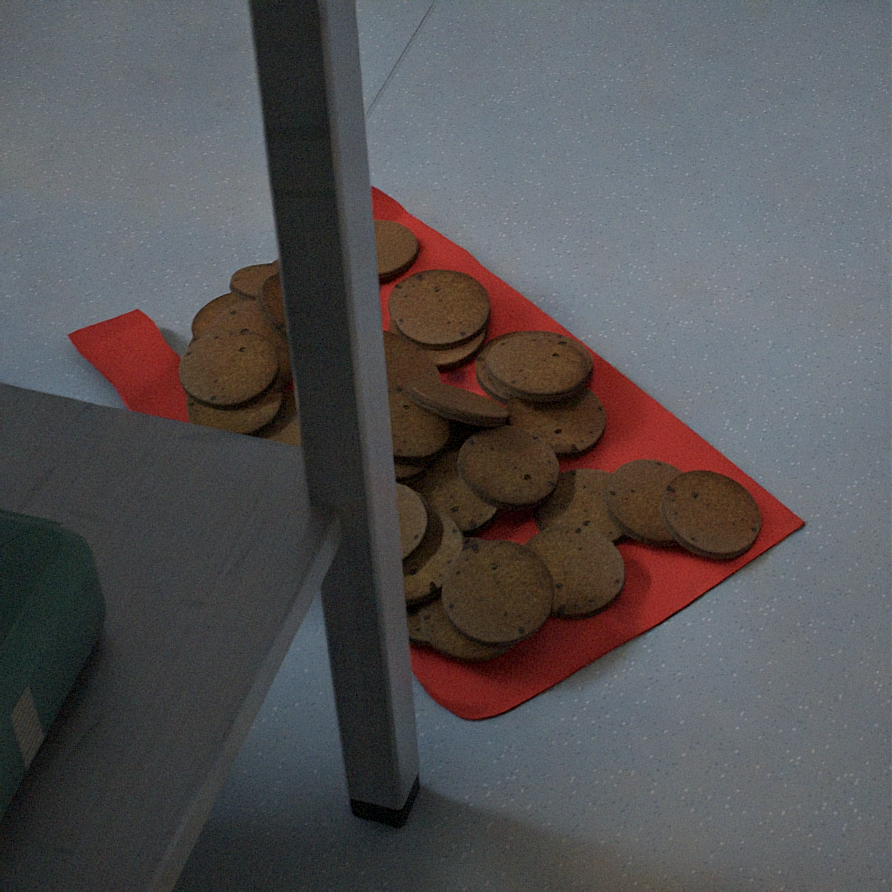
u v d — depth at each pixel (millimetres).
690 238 1672
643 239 1673
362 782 1264
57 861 945
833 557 1432
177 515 1095
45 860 946
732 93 1807
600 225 1687
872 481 1480
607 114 1790
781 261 1649
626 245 1668
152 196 1734
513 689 1359
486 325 1563
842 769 1308
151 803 967
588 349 1564
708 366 1568
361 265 991
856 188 1710
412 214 1704
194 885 1264
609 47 1860
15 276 1669
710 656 1376
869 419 1524
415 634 1372
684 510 1433
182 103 1824
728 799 1296
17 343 1613
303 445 1069
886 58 1838
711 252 1659
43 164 1771
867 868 1255
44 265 1677
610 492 1444
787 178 1722
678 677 1364
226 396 1486
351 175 951
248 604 1050
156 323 1623
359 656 1176
